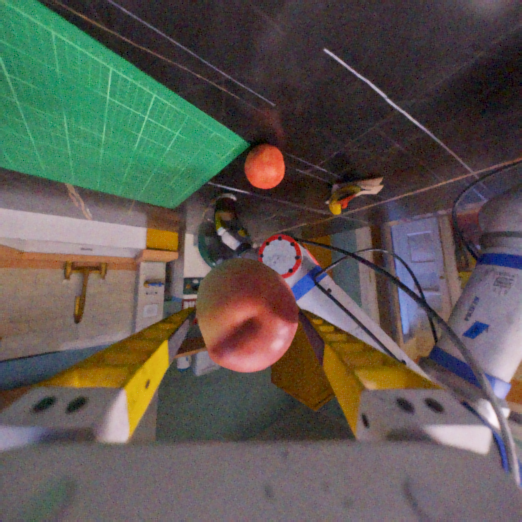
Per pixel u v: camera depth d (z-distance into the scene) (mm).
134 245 961
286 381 2022
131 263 1405
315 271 303
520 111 298
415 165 439
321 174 472
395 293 2456
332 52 217
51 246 1102
